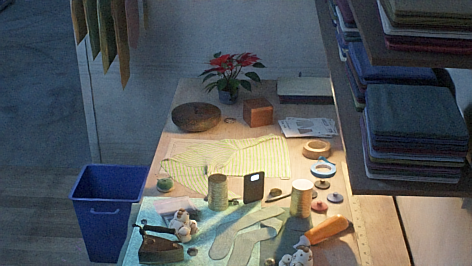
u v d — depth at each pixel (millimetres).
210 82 3274
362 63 1745
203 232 2155
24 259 3269
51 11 7031
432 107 1470
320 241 2120
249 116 2819
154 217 2229
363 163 1511
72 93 5095
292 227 2188
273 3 3276
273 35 3380
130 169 3245
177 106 2838
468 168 1491
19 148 4303
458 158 1395
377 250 2077
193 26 3374
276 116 2937
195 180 2443
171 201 2258
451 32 1238
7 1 7100
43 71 5498
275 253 2063
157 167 2534
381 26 1311
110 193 3332
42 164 4120
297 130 2783
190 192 2378
